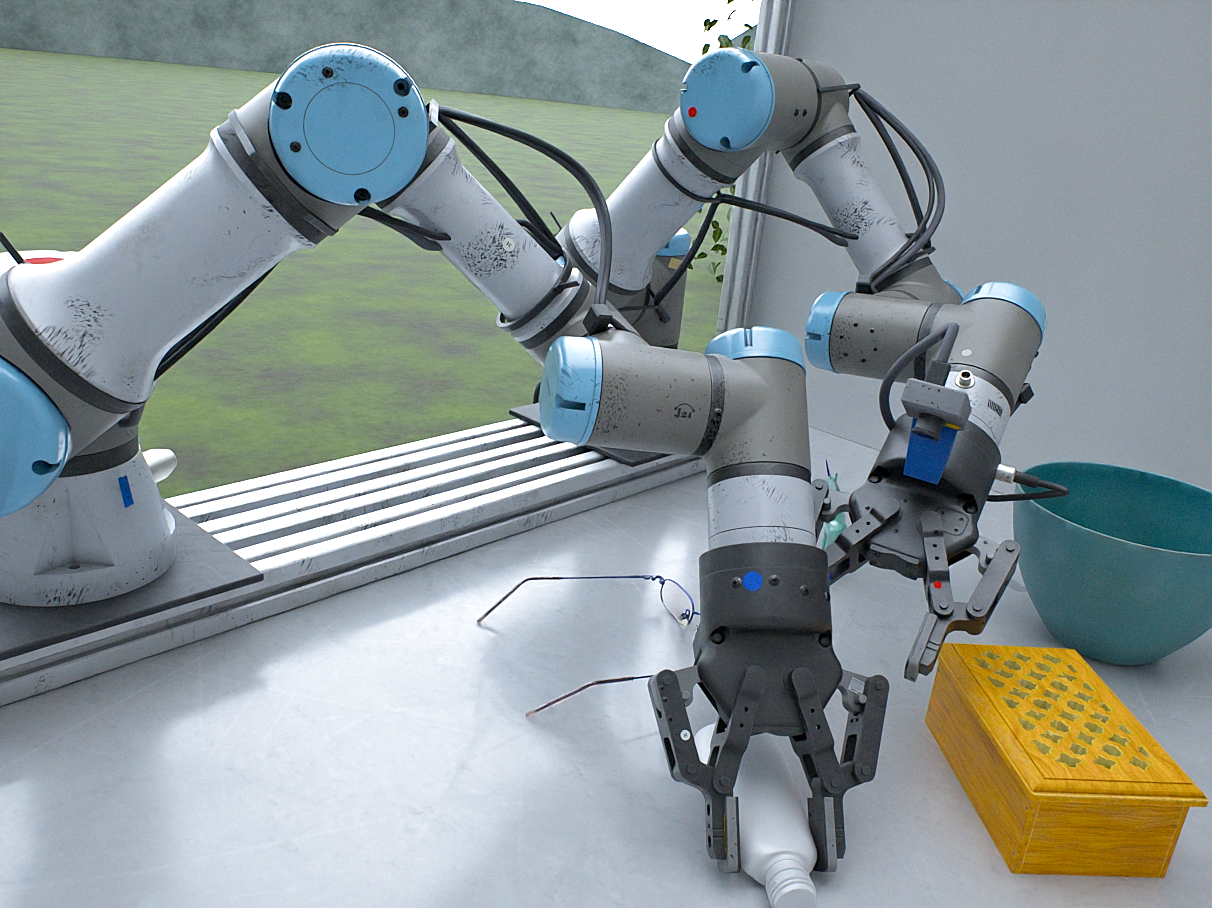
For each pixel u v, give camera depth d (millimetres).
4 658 594
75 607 644
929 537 633
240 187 496
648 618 795
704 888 536
